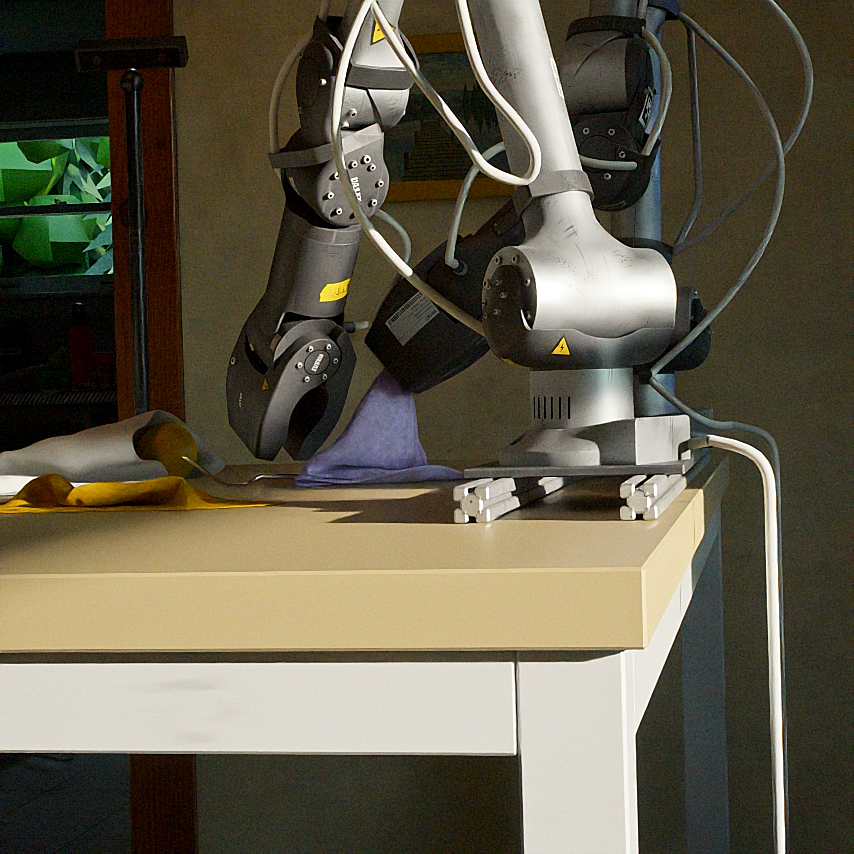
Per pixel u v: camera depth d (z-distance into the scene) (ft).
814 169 7.480
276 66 7.831
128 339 7.896
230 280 7.880
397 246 7.761
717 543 6.683
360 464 5.294
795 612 7.524
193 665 2.666
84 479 5.528
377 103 4.759
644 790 7.636
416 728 2.610
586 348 3.865
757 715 7.556
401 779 7.800
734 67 5.587
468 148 3.964
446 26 7.711
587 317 3.871
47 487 4.589
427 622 2.571
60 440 5.504
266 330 5.059
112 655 2.688
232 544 3.134
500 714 2.588
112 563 2.824
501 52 4.089
